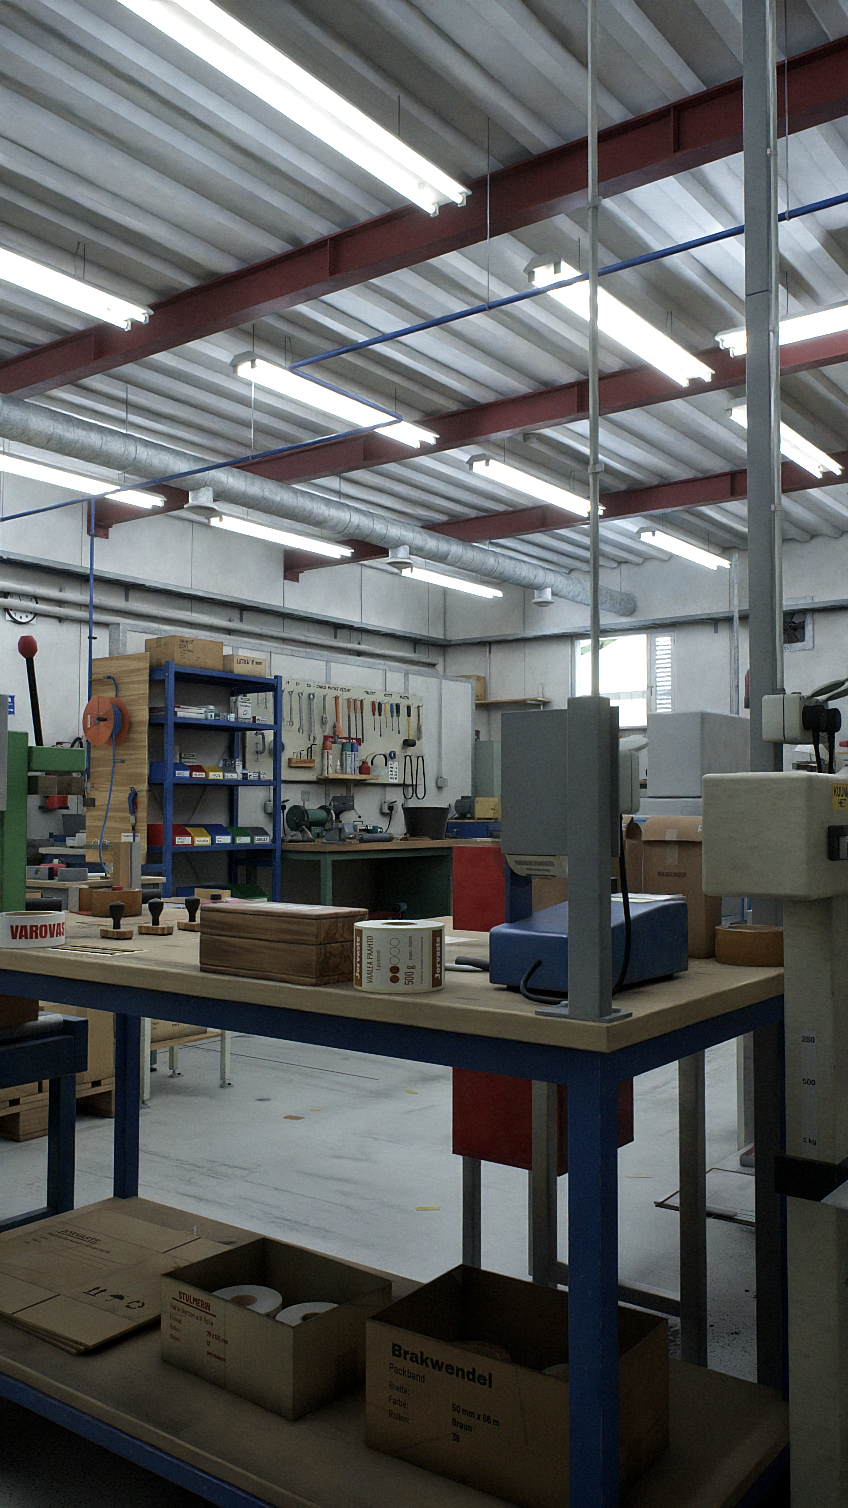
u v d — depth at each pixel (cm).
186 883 713.0
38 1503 184.2
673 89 406.4
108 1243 229.1
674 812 269.7
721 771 274.3
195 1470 158.0
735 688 844.9
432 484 900.7
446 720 932.4
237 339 623.0
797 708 176.2
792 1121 140.5
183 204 484.4
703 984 149.6
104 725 658.2
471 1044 133.9
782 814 125.4
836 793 130.1
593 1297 123.2
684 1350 204.4
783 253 535.0
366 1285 187.0
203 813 725.5
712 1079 477.6
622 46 383.6
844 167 455.3
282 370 605.0
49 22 372.7
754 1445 160.5
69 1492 187.2
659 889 179.8
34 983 183.1
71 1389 175.5
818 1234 138.1
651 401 659.1
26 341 637.7
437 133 433.1
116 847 467.6
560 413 693.2
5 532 881.9
